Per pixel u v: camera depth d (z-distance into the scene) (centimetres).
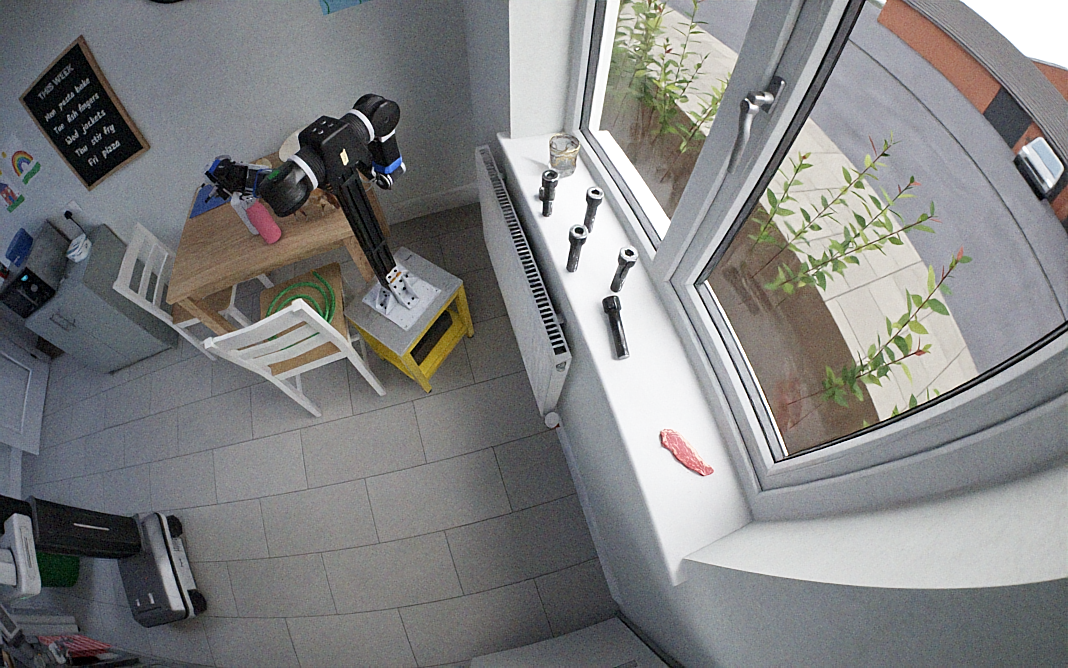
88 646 55.4
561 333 104.6
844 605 23.3
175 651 104.0
